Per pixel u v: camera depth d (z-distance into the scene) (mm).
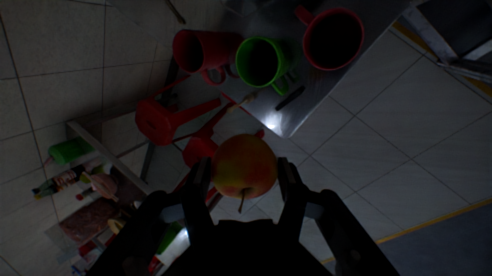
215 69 470
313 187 1409
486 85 816
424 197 1116
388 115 1014
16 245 1282
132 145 1643
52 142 990
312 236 1628
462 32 780
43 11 636
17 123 796
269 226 102
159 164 2133
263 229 100
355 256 88
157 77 1324
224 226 101
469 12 750
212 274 73
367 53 939
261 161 144
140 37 1004
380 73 951
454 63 715
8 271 1396
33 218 1244
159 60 1231
